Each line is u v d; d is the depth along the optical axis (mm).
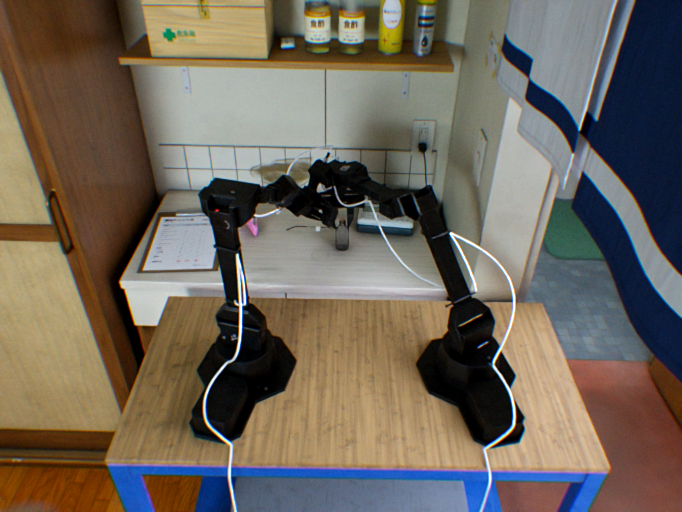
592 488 1109
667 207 463
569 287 2866
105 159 1508
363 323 1375
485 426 1082
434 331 1357
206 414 1086
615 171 575
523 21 893
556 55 734
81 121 1368
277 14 1571
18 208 1382
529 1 871
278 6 1558
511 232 1326
